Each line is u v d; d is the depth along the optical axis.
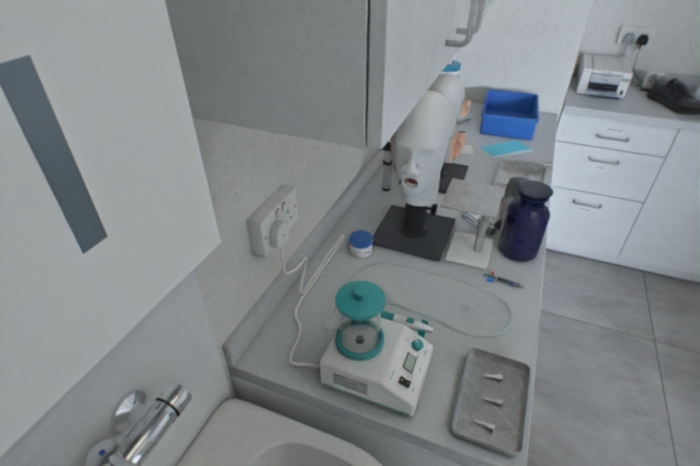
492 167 1.582
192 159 0.425
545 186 1.097
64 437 0.555
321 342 0.962
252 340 0.967
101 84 0.316
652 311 2.230
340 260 1.179
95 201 0.334
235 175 0.793
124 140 0.346
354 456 0.815
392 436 0.828
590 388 1.882
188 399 0.665
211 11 0.469
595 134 2.094
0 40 0.251
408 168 1.022
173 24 0.496
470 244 1.213
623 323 2.167
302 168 1.043
